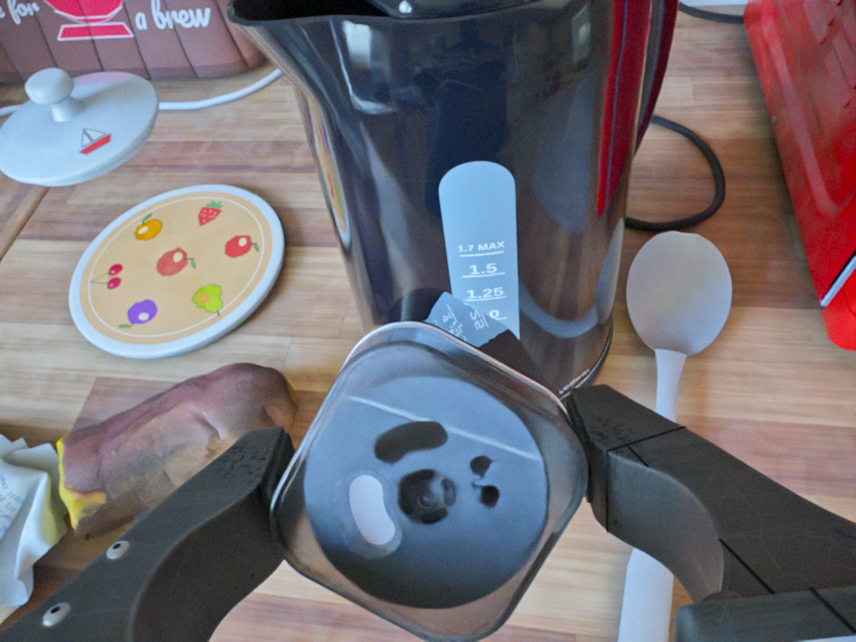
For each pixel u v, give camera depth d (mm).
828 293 370
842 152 360
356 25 171
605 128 212
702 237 409
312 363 413
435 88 180
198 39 582
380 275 268
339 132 210
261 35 178
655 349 376
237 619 326
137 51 601
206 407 335
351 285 318
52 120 362
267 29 176
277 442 133
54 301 472
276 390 348
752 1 527
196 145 562
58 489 377
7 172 350
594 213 243
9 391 429
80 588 100
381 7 168
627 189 266
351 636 316
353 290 318
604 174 230
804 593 70
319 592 329
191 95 608
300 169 526
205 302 441
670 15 293
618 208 261
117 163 359
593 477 121
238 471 124
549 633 306
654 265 412
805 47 419
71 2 592
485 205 215
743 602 70
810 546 87
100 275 468
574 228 240
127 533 111
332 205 260
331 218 279
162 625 102
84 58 614
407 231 233
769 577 83
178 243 478
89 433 340
